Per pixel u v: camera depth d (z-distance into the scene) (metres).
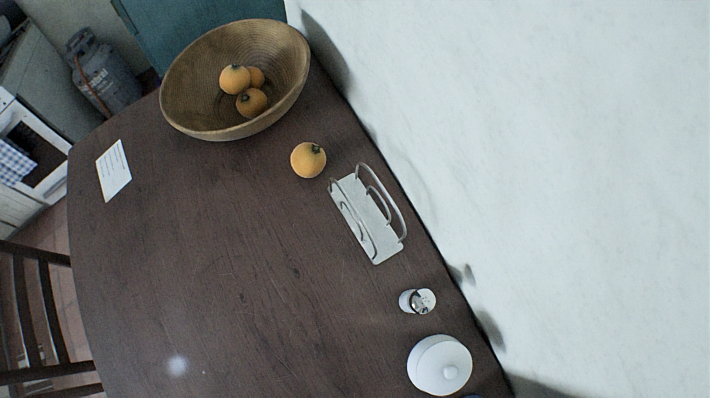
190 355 0.370
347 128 0.521
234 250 0.436
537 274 0.237
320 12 0.455
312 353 0.386
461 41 0.206
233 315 0.400
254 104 0.475
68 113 0.969
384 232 0.451
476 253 0.341
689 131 0.069
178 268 0.420
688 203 0.079
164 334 0.378
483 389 0.365
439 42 0.231
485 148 0.245
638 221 0.117
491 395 0.360
